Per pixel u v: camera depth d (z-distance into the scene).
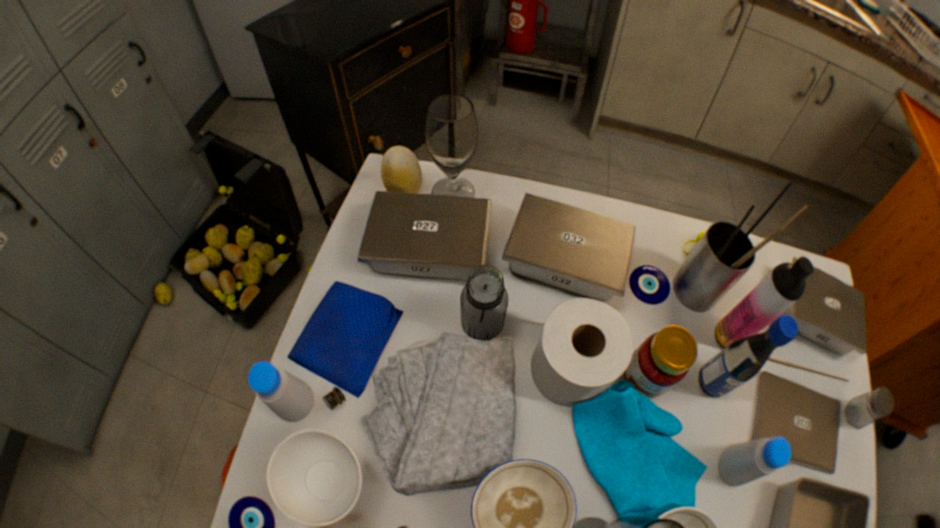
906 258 0.830
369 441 0.525
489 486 0.468
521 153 1.799
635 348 0.586
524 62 1.721
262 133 1.914
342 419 0.539
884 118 1.156
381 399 0.543
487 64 2.162
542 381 0.529
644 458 0.490
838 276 0.641
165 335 1.372
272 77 0.970
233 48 1.736
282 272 1.386
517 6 1.520
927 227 0.753
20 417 0.800
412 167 0.658
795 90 1.271
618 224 0.628
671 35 1.305
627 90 1.572
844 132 1.306
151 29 1.418
